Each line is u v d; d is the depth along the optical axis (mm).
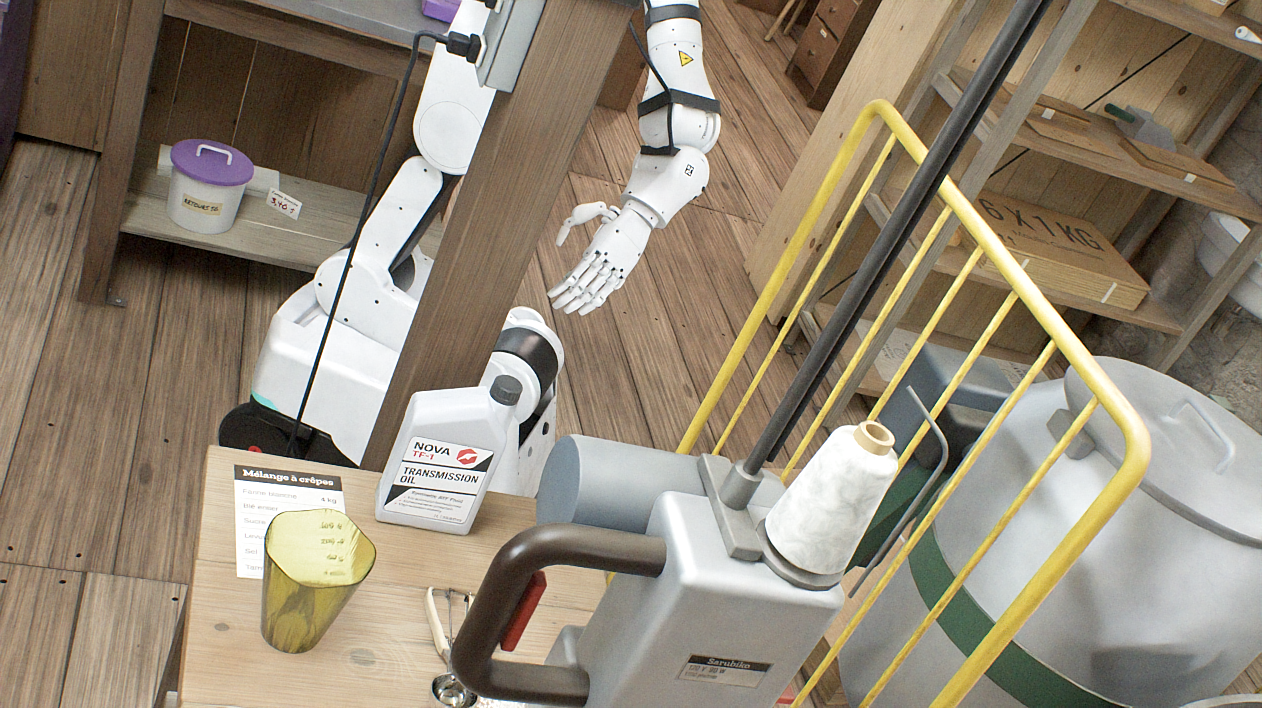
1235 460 1456
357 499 1774
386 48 2635
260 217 3071
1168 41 3689
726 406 3576
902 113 3678
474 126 2260
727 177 4949
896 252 802
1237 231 4037
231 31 2554
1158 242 4625
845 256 3965
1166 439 1429
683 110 1788
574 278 1787
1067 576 1368
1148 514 1337
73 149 3349
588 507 904
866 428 858
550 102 1530
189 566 2377
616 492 913
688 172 1797
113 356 2762
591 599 1794
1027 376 1111
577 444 926
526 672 948
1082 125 3487
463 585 1719
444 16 2669
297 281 3259
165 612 2270
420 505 1744
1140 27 3643
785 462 3461
